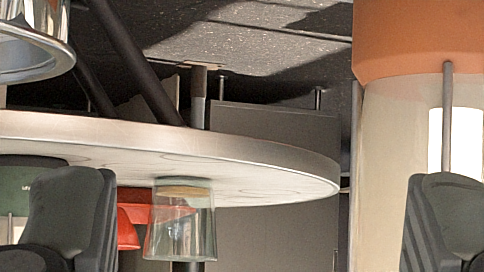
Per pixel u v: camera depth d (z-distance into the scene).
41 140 1.154
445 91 0.457
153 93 1.364
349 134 6.711
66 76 5.246
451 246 0.212
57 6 0.348
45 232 0.206
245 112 5.131
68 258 0.201
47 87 5.521
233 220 5.086
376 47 0.470
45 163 1.266
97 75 5.205
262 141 1.302
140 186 1.559
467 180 0.230
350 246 0.493
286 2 3.900
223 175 1.408
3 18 0.324
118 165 1.337
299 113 5.234
